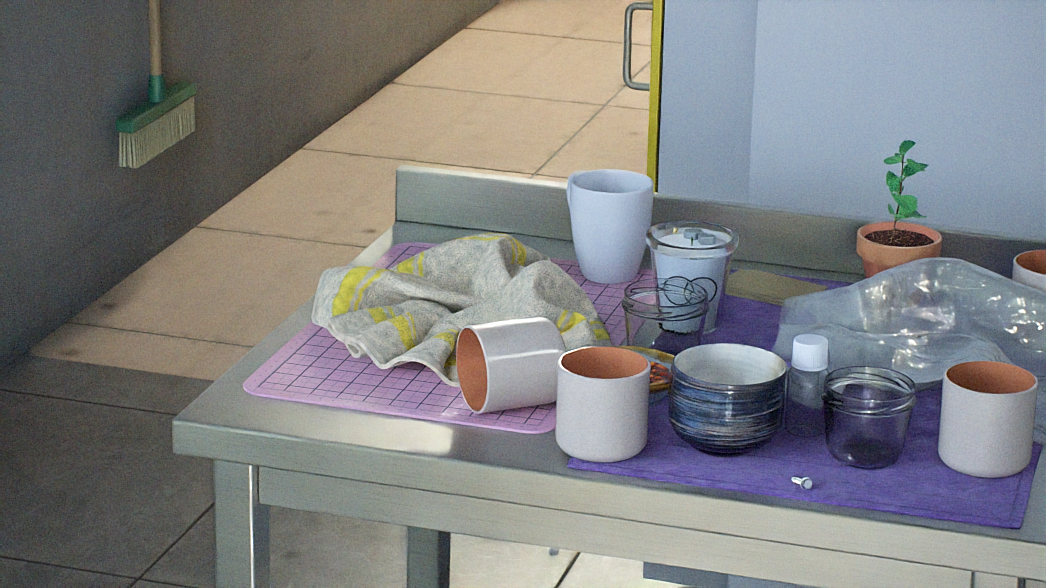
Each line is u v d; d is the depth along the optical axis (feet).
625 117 20.683
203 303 16.534
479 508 7.527
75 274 16.228
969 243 8.769
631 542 7.417
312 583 12.855
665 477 7.283
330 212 18.299
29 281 15.633
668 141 10.460
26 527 13.392
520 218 9.225
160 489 13.863
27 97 15.326
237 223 18.033
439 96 21.151
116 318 16.253
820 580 7.280
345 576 12.935
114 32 16.356
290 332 8.304
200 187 17.961
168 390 15.162
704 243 8.320
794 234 8.942
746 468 7.349
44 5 15.396
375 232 17.911
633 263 8.735
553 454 7.436
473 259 8.640
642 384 7.310
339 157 19.525
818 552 7.254
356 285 8.278
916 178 9.566
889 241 8.544
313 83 19.816
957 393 7.256
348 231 17.920
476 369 7.790
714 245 8.322
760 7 9.533
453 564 13.086
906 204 8.503
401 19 21.599
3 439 14.446
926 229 8.654
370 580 12.899
